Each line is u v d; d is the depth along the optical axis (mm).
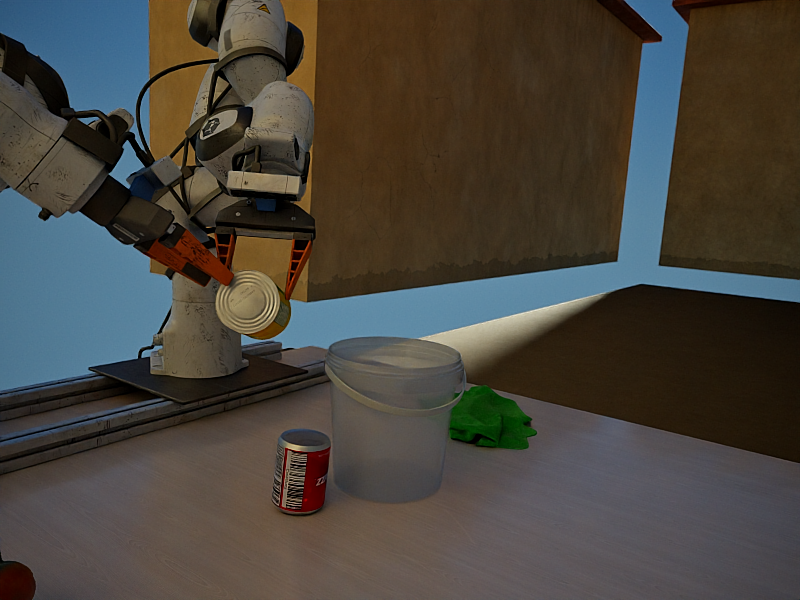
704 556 764
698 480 984
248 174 801
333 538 752
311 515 803
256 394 1220
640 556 754
